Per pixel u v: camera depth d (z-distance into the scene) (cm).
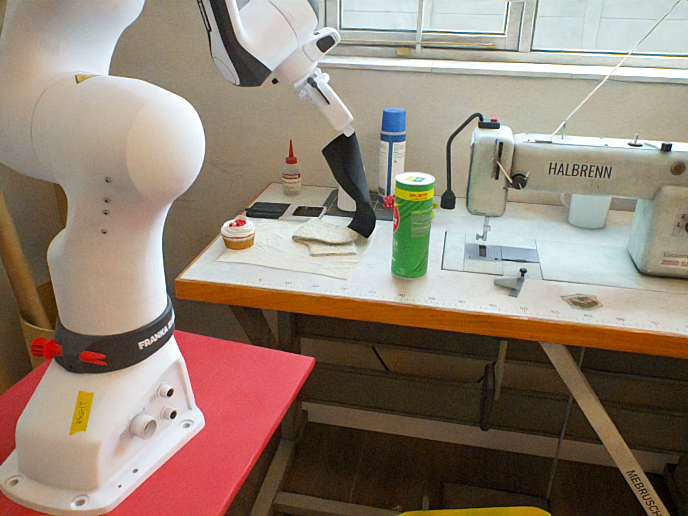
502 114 137.1
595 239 123.9
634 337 92.8
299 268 109.8
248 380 76.7
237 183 157.6
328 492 159.4
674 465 162.4
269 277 106.6
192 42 144.4
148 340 62.4
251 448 65.9
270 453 171.9
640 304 99.8
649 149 102.1
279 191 147.7
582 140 106.7
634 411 146.2
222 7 79.7
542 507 138.5
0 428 68.2
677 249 104.9
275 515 152.5
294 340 157.5
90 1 49.9
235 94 147.7
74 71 54.9
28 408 60.7
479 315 96.5
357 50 148.3
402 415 160.7
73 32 52.8
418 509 154.8
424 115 140.7
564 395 150.3
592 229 128.7
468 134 140.5
